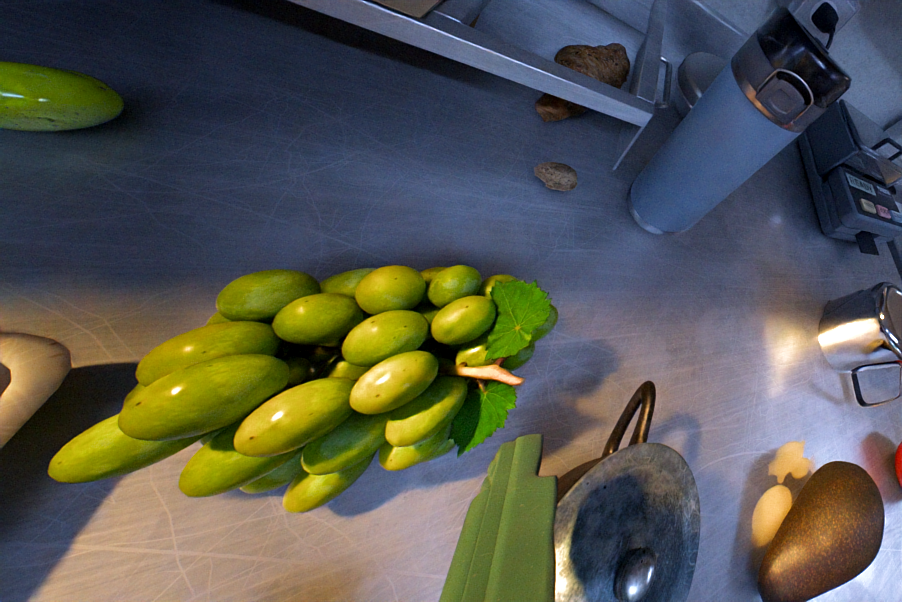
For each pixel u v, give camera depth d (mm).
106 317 118
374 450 122
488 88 264
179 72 160
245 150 161
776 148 228
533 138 268
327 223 167
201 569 108
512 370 169
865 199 527
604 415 204
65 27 144
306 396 106
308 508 116
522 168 249
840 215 491
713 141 216
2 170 119
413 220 190
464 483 154
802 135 628
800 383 327
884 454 356
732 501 228
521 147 258
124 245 128
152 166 141
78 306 116
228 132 160
